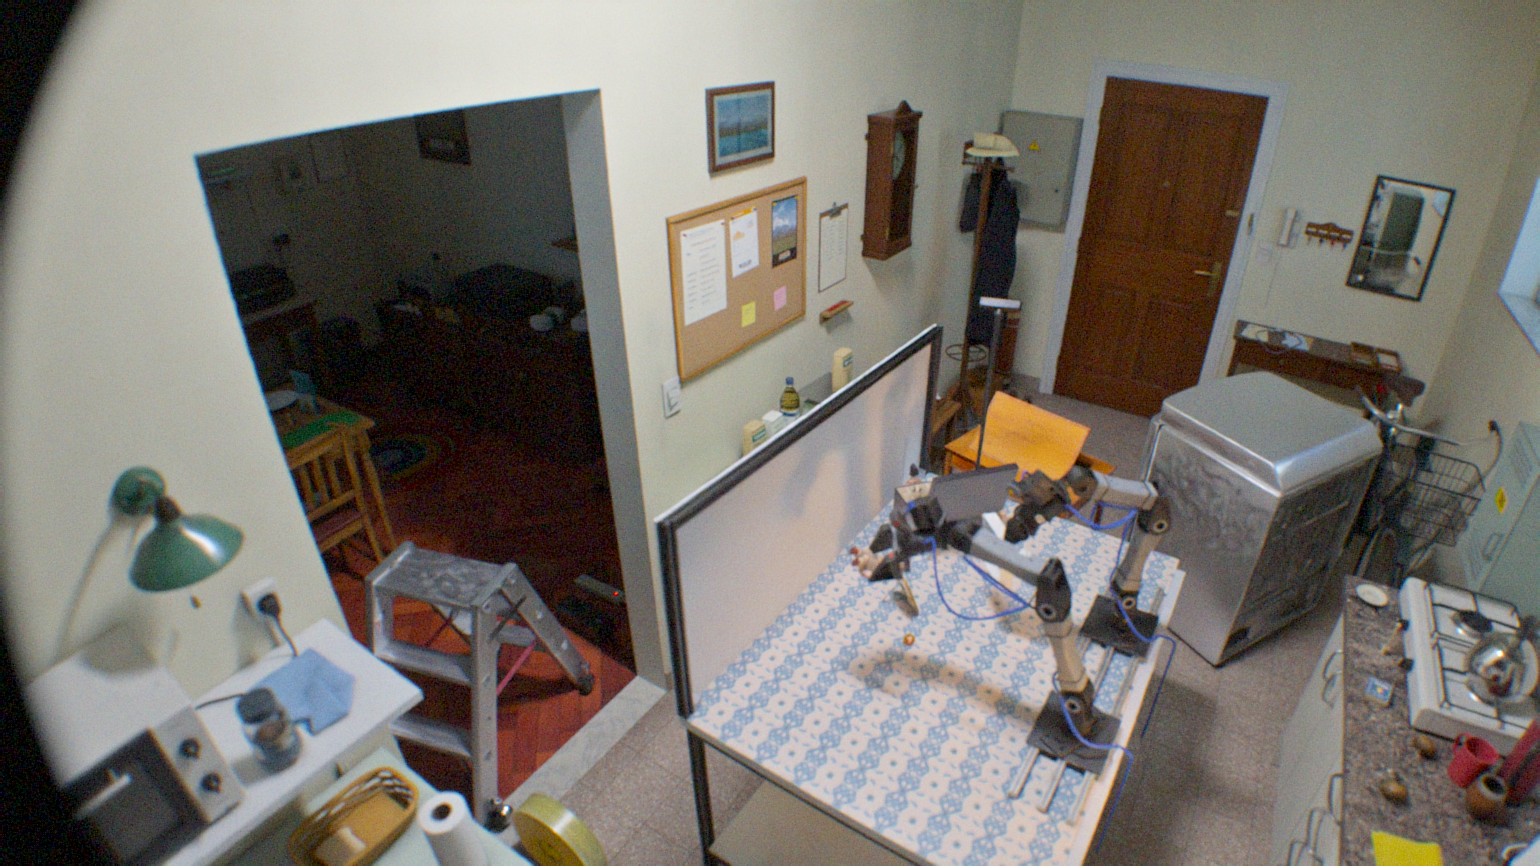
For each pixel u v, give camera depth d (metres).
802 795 1.717
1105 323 4.891
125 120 1.016
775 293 2.819
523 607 2.420
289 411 3.165
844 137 2.985
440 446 4.318
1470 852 1.451
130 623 1.198
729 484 1.730
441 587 2.261
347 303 5.079
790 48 2.521
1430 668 1.822
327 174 4.705
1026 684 2.003
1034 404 5.128
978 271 3.961
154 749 0.995
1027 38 4.410
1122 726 1.893
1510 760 1.536
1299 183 4.019
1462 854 1.449
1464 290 3.803
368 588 2.247
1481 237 3.665
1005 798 1.703
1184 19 3.969
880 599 2.266
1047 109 4.524
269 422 1.369
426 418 4.624
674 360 2.425
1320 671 2.386
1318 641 3.248
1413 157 3.689
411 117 4.356
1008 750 1.819
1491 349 3.192
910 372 2.536
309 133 4.524
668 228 2.221
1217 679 3.052
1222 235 4.331
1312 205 4.030
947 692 1.970
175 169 1.110
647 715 2.799
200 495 1.278
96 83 0.955
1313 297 4.214
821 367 3.325
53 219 0.954
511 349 4.025
